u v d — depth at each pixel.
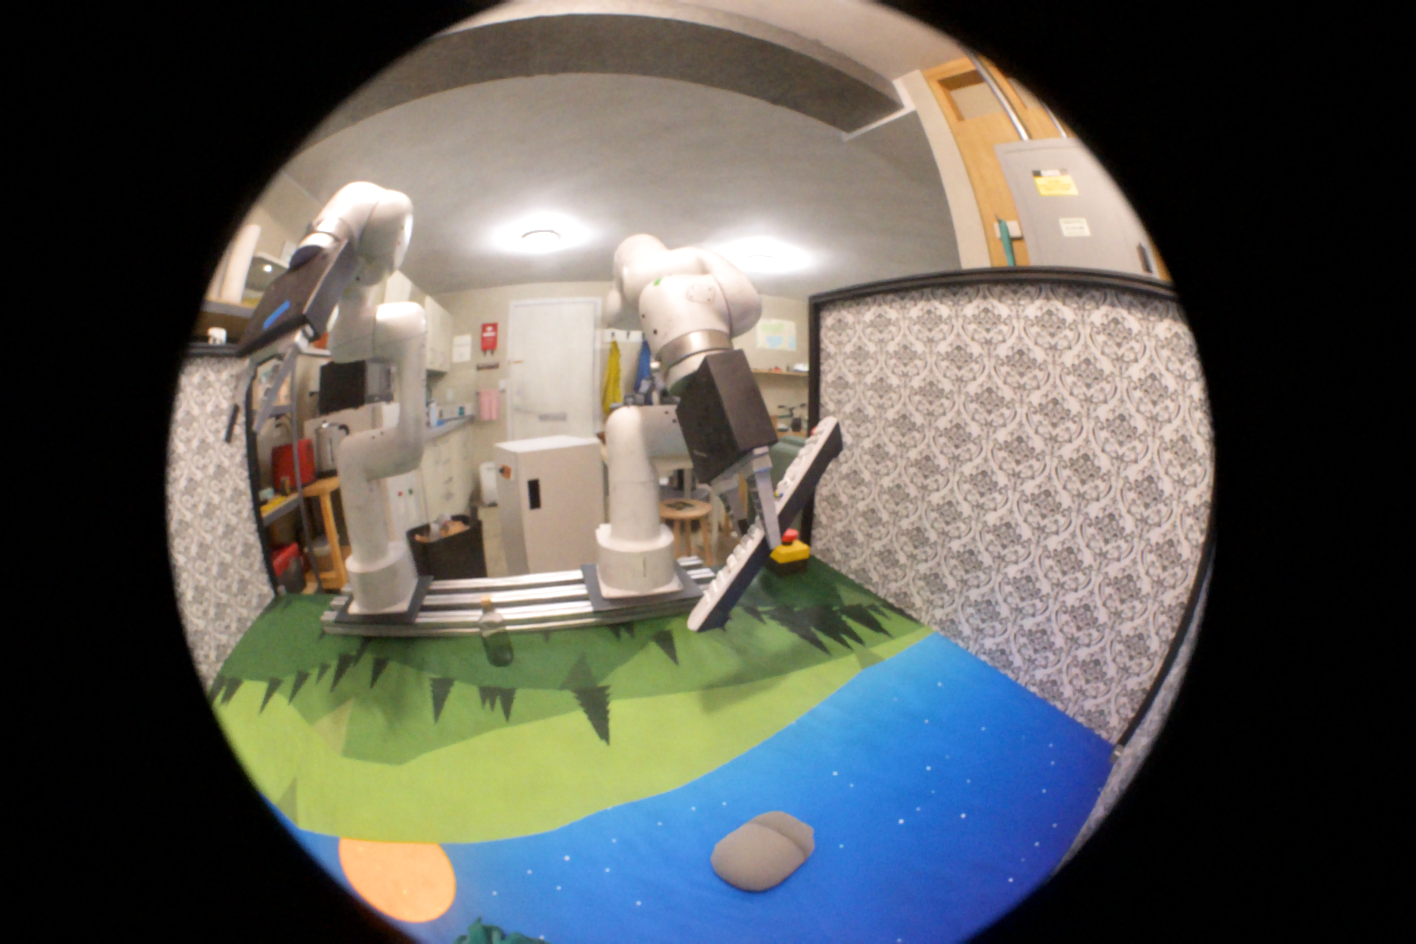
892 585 0.660
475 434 3.893
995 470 0.444
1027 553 0.392
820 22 0.341
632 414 0.607
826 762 0.337
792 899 0.173
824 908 0.155
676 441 0.626
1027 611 0.383
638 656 0.540
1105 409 0.249
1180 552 0.126
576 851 0.225
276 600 0.457
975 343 0.442
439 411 3.507
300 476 0.952
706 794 0.308
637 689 0.470
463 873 0.159
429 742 0.312
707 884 0.199
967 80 0.319
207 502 0.233
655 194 1.887
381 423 1.396
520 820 0.247
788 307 4.749
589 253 2.945
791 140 1.192
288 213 0.510
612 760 0.349
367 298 0.372
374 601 0.482
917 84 0.480
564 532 2.002
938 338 0.508
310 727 0.233
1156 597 0.161
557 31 0.330
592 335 4.080
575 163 1.403
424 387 0.500
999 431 0.430
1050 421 0.342
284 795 0.099
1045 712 0.295
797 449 2.224
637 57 0.529
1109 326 0.208
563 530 1.997
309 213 0.692
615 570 0.635
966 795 0.233
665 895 0.186
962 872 0.137
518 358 3.868
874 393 0.670
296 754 0.175
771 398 4.961
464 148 0.977
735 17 0.369
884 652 0.522
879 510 0.688
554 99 0.811
